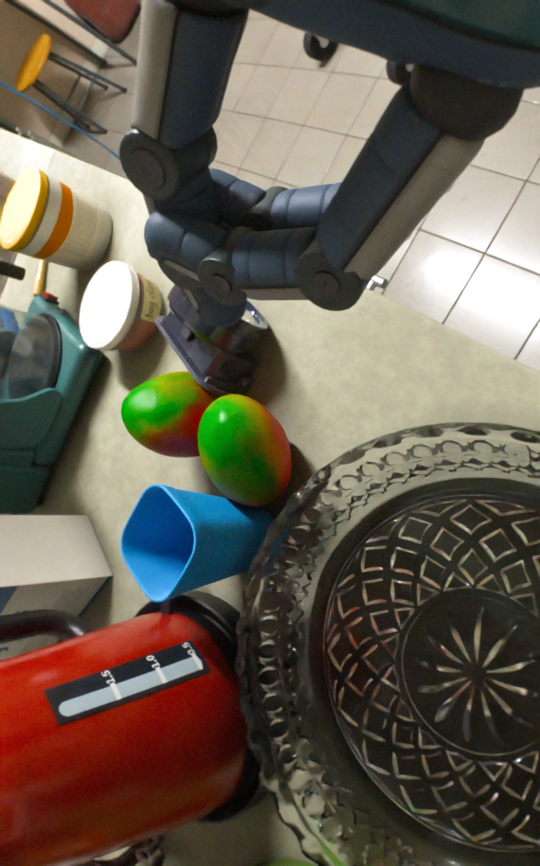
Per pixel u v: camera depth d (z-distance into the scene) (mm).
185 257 117
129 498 500
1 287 774
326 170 1545
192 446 381
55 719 260
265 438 325
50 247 545
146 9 81
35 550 463
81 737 261
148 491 331
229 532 326
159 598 311
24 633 394
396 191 78
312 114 1614
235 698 338
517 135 1178
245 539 341
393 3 52
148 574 333
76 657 306
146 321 489
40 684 275
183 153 107
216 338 368
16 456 536
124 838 265
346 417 357
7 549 443
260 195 125
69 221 540
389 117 72
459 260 1241
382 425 338
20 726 247
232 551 330
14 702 257
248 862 355
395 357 339
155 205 119
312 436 373
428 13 52
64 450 590
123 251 567
